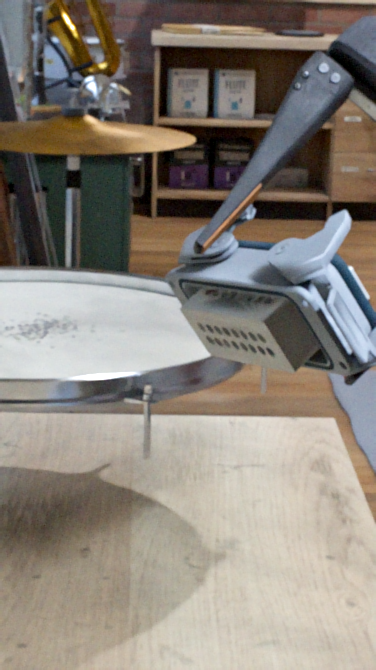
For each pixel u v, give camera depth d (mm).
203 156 6811
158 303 1358
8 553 1198
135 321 1293
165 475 1380
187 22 6864
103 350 1201
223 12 6858
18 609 1101
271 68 6903
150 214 6796
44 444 1453
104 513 1286
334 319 601
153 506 1305
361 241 6344
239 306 643
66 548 1212
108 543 1224
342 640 1068
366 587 1157
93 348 1206
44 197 4403
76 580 1153
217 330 663
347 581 1166
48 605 1109
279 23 6882
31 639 1055
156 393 1114
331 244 612
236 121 6636
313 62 679
